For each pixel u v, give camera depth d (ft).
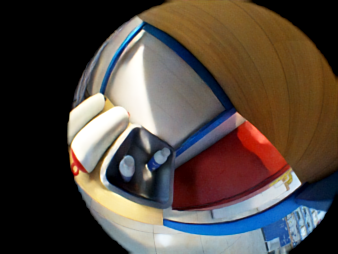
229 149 1.406
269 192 1.622
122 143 0.565
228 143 1.507
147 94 0.975
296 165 0.293
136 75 0.711
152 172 1.014
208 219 1.902
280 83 0.169
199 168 1.585
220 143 1.648
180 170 1.960
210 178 1.271
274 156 0.811
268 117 0.430
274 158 0.797
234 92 0.709
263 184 0.714
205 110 1.347
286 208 0.176
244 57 0.216
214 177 1.237
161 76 0.873
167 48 0.603
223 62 0.393
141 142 1.007
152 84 0.906
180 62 0.809
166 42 0.454
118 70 0.463
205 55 0.477
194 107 1.285
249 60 0.211
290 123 0.241
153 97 1.035
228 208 2.070
